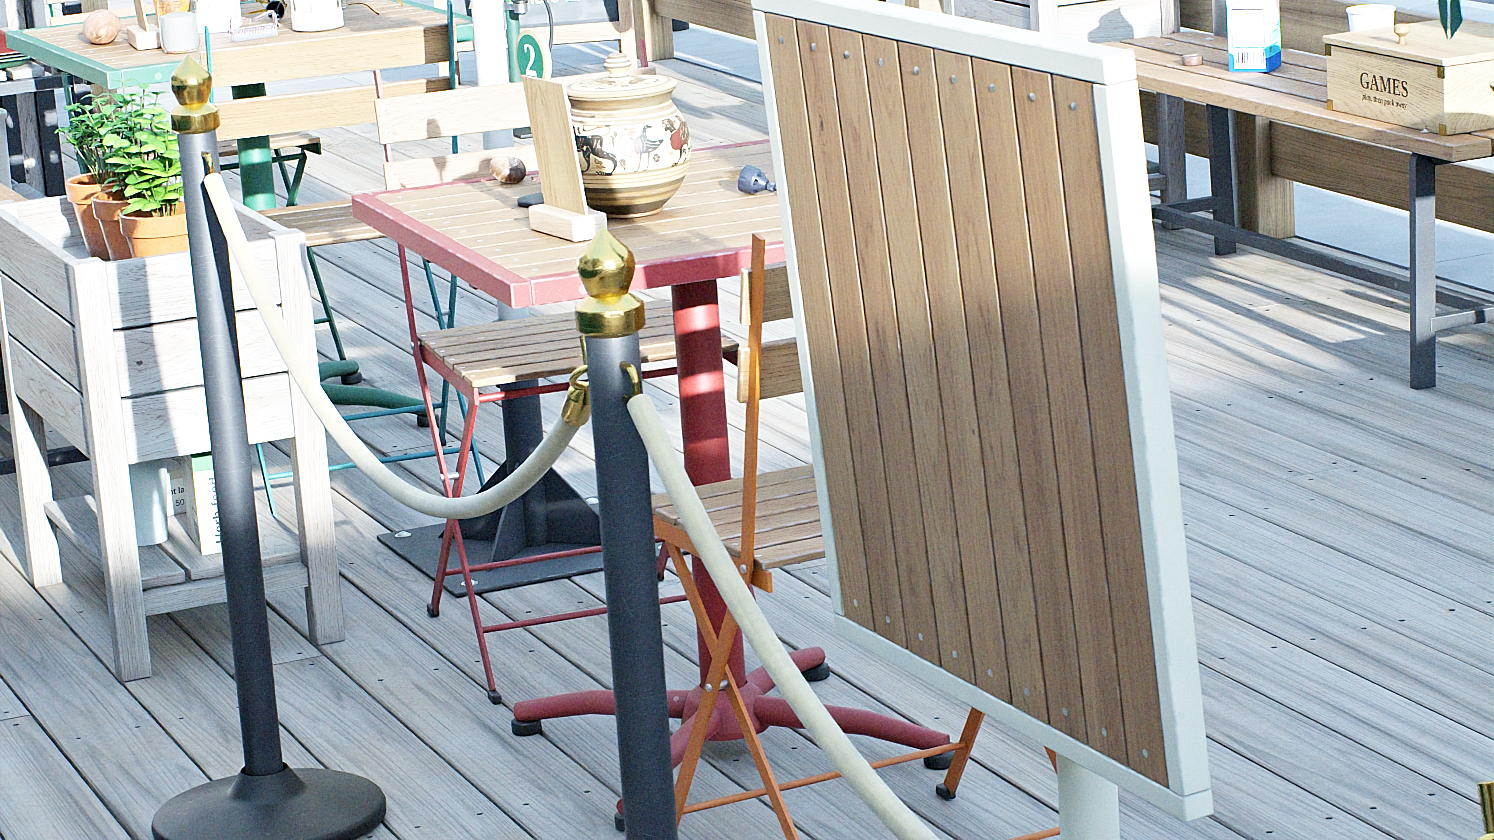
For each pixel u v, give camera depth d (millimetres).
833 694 5032
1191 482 5955
